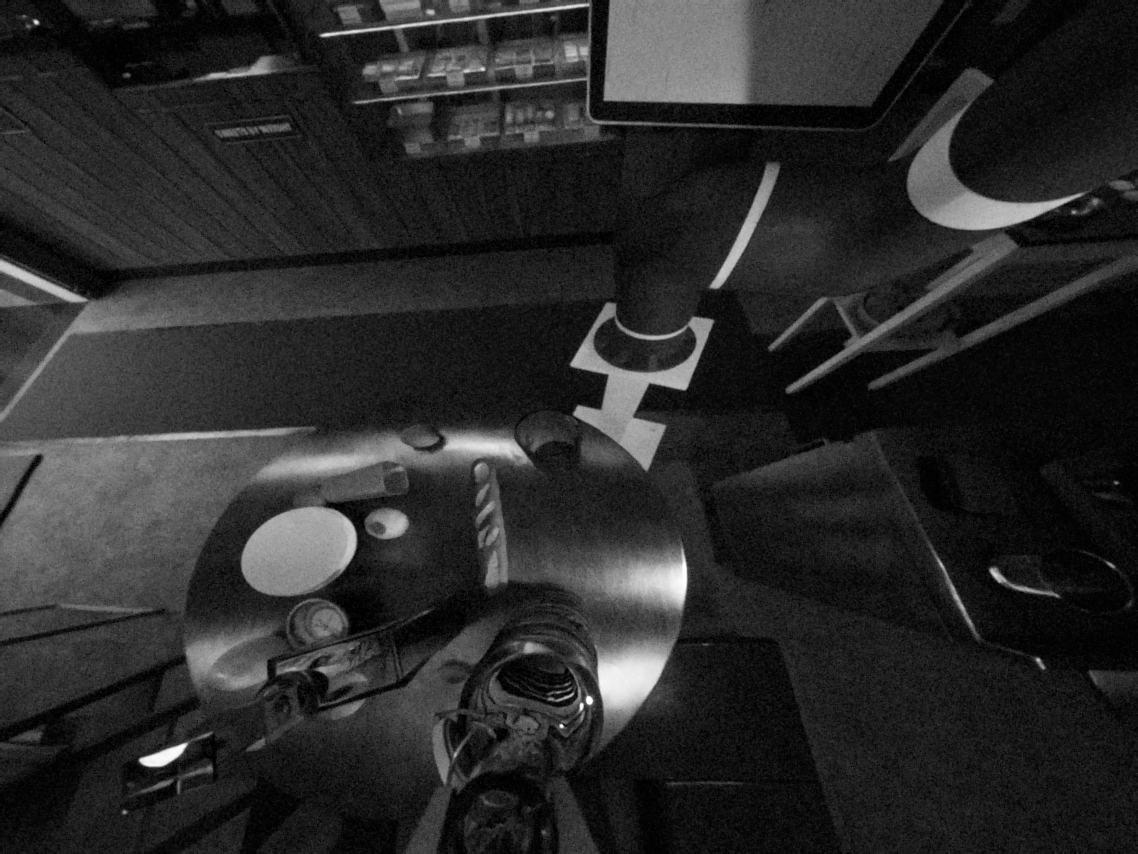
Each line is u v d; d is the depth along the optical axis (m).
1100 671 1.066
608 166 1.703
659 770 0.734
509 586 0.428
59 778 0.580
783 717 0.758
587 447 0.505
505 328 1.907
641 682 0.376
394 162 1.658
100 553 1.494
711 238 0.313
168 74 1.597
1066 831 0.940
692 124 0.303
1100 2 0.144
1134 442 0.547
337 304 2.098
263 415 1.758
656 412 1.604
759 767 0.725
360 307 2.072
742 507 1.052
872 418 1.515
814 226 0.288
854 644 1.160
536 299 1.996
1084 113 0.155
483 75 1.426
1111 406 1.462
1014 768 1.002
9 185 1.715
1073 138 0.163
